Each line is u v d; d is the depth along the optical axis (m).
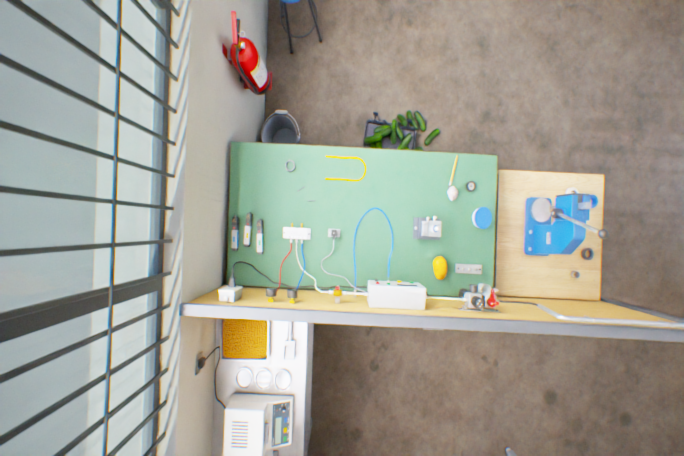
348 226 1.852
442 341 2.702
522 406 2.702
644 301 2.702
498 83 2.702
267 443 1.717
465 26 2.702
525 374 2.702
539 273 1.962
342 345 2.702
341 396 2.702
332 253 1.852
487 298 1.558
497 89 2.702
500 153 2.702
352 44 2.702
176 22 1.402
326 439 2.702
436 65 2.702
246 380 1.802
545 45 2.702
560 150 2.702
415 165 1.852
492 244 1.852
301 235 1.826
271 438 1.722
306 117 2.702
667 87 2.702
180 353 1.413
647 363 2.702
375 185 1.852
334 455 2.702
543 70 2.702
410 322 1.382
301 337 1.802
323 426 2.702
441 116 2.702
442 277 1.797
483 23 2.702
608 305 1.880
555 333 1.382
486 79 2.702
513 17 2.702
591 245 1.962
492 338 2.702
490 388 2.702
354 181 1.852
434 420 2.702
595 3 2.702
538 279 1.962
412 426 2.702
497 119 2.702
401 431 2.702
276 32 2.702
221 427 1.802
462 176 1.852
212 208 1.705
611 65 2.702
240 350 1.770
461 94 2.702
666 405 2.702
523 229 1.962
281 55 2.702
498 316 1.488
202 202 1.583
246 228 1.818
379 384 2.702
